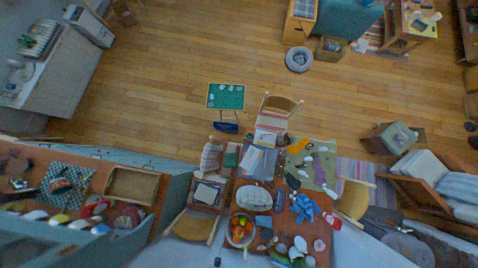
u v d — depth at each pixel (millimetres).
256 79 2142
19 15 1565
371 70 2219
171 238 1020
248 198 936
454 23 2456
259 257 1009
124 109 1995
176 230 1020
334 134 1986
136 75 2110
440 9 2516
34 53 1545
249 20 2371
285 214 1082
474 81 2087
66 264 460
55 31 1660
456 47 2349
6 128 1627
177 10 2382
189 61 2181
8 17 1502
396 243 1225
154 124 1959
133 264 759
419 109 2096
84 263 520
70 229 563
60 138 1861
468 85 2158
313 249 1037
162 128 1949
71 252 468
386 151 1691
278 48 2267
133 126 1946
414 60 2276
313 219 1079
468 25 2252
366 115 2057
